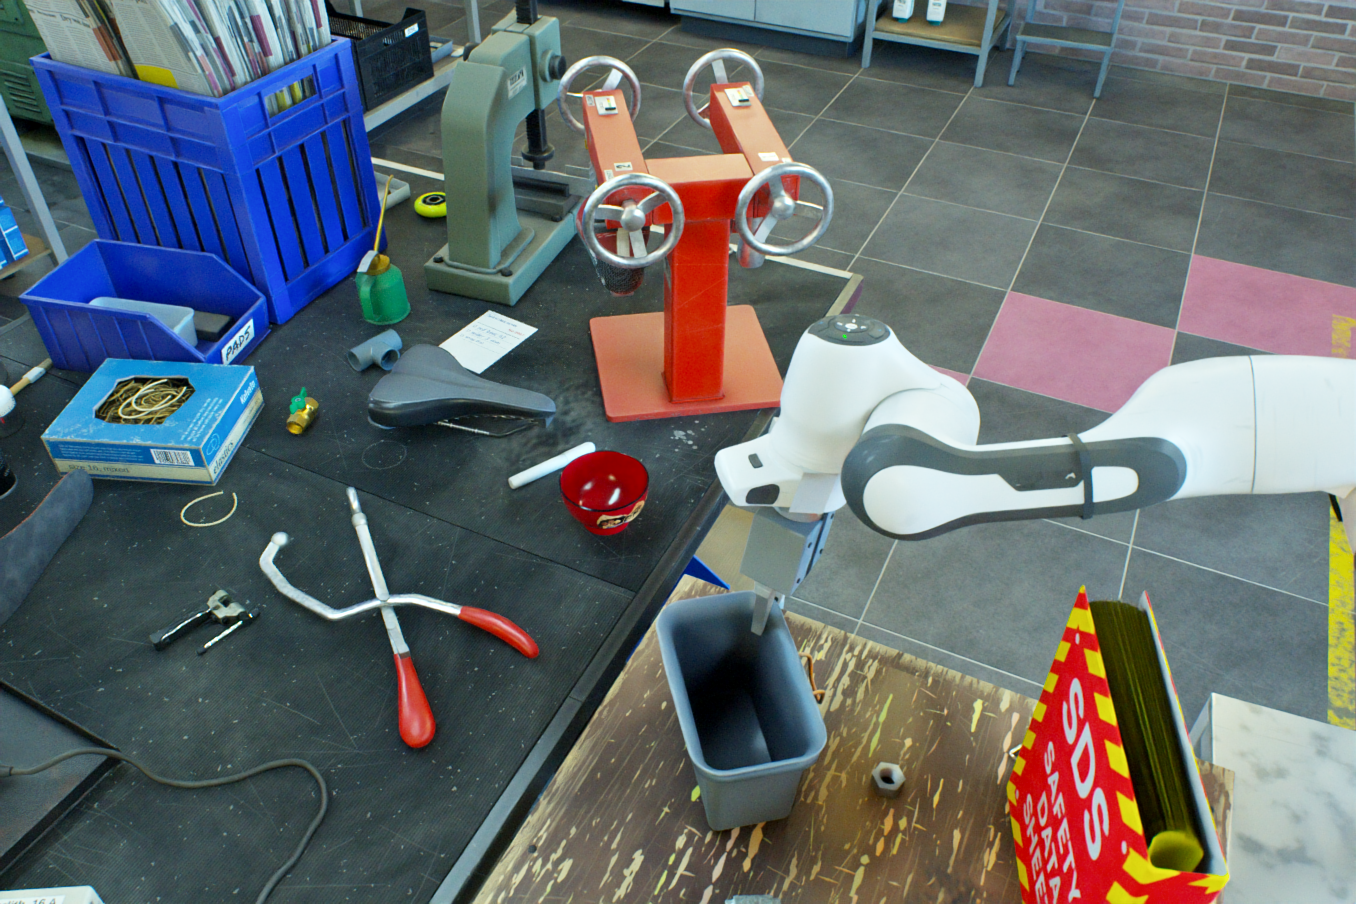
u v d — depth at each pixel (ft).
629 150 4.672
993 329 10.380
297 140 5.530
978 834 3.483
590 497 4.675
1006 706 3.870
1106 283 11.040
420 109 14.417
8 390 5.057
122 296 5.846
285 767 3.703
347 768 3.700
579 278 6.199
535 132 6.317
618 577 4.394
